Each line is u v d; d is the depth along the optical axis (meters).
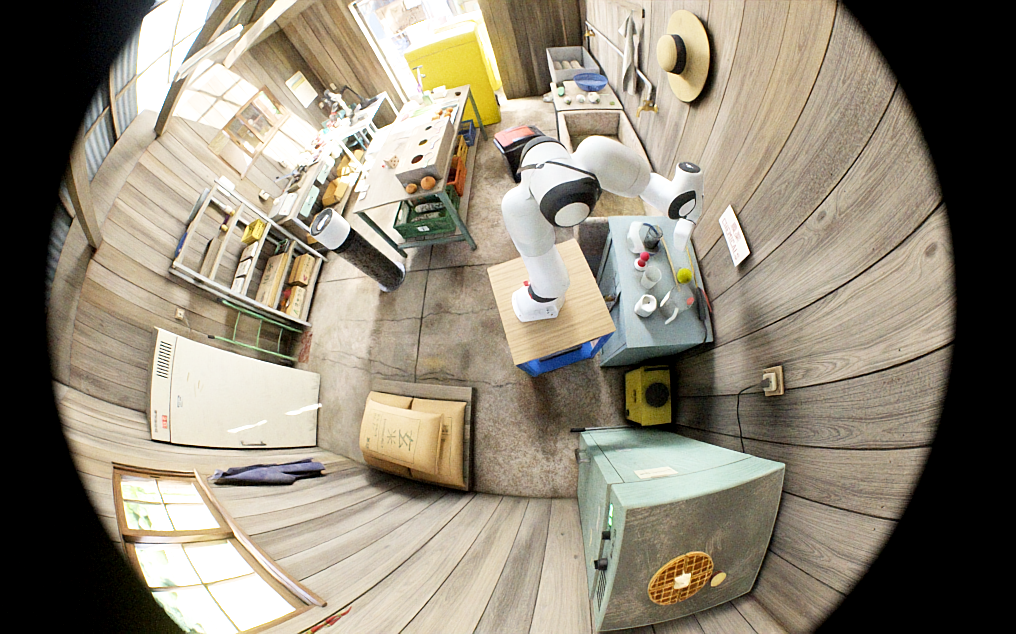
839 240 0.221
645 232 1.077
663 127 1.054
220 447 0.989
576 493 1.450
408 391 1.846
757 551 0.228
